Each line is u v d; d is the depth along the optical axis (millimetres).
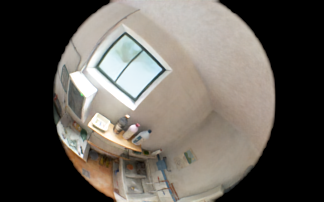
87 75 299
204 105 801
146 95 548
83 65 239
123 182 313
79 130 340
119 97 503
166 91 575
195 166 542
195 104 744
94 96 386
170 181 513
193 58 470
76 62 171
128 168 594
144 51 511
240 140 346
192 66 535
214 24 102
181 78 560
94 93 358
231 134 497
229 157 329
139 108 573
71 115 289
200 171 446
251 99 169
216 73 377
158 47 407
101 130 389
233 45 116
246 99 215
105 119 471
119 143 457
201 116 885
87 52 207
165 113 672
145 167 873
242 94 239
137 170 710
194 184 321
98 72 411
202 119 930
